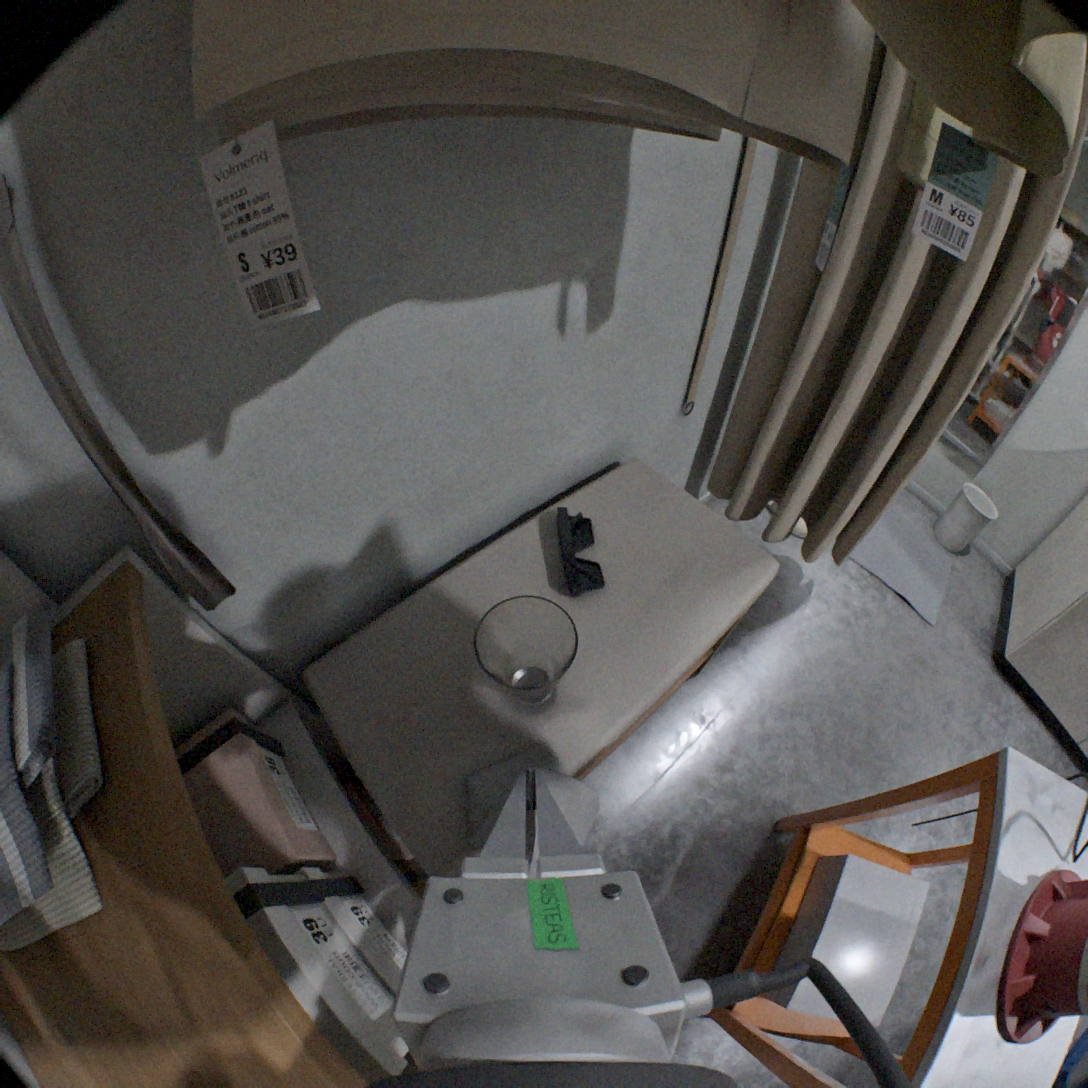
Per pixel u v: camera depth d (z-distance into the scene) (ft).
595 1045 0.166
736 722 3.117
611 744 1.716
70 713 0.462
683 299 1.940
